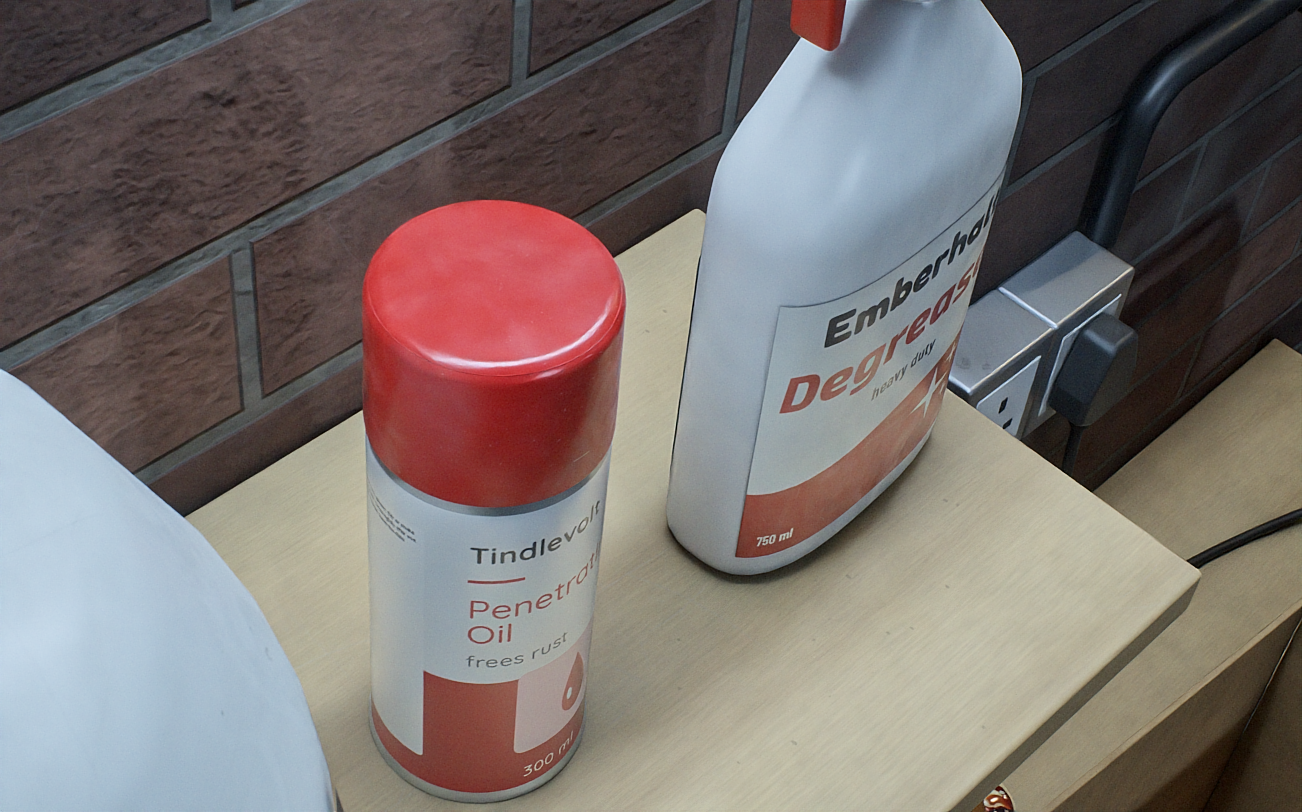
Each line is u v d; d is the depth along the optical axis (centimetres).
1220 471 143.5
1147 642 66.9
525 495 49.3
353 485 66.6
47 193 53.1
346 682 61.2
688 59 72.1
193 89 54.9
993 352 102.6
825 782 60.2
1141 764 99.2
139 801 32.2
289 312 63.5
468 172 66.2
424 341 46.7
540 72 66.0
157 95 54.0
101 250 55.8
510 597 52.1
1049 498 69.0
